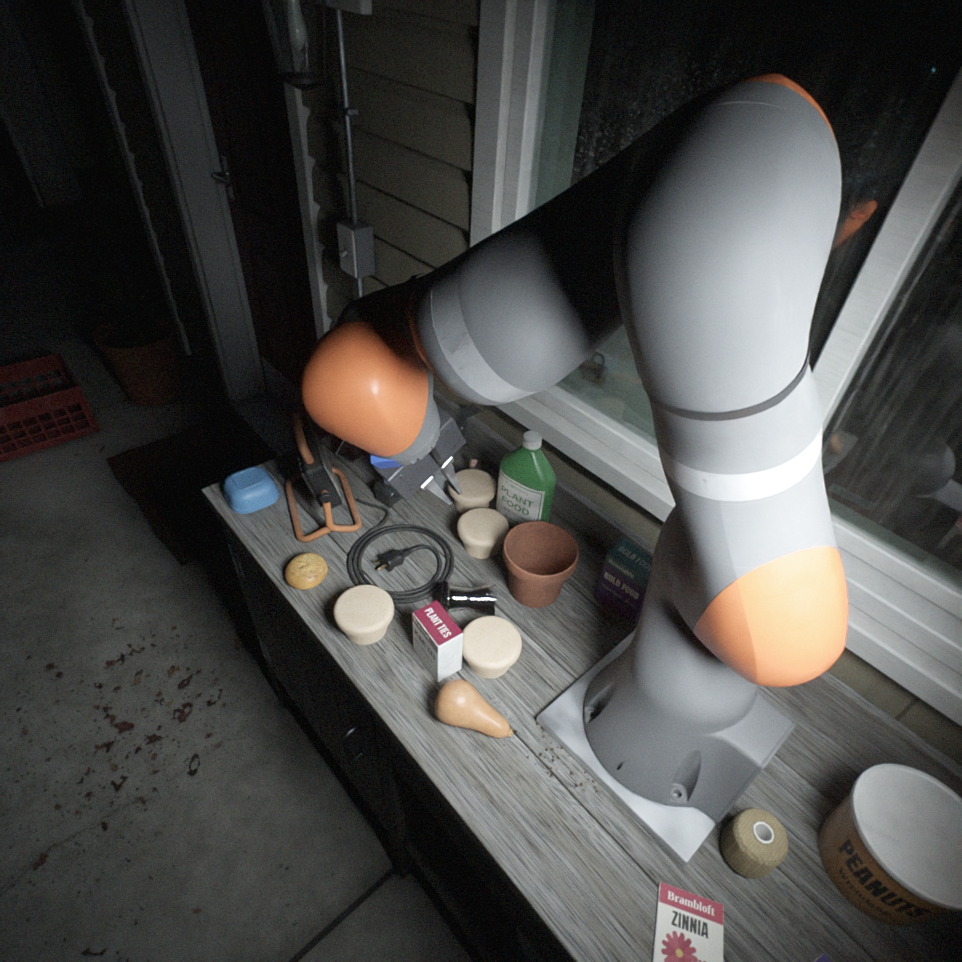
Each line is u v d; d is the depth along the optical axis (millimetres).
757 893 791
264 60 1826
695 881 797
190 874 1510
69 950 1395
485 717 905
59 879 1491
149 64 2074
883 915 761
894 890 719
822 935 763
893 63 5420
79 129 4971
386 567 1145
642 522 1207
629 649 847
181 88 2149
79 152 5046
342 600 1023
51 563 2190
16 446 2560
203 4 1975
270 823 1604
